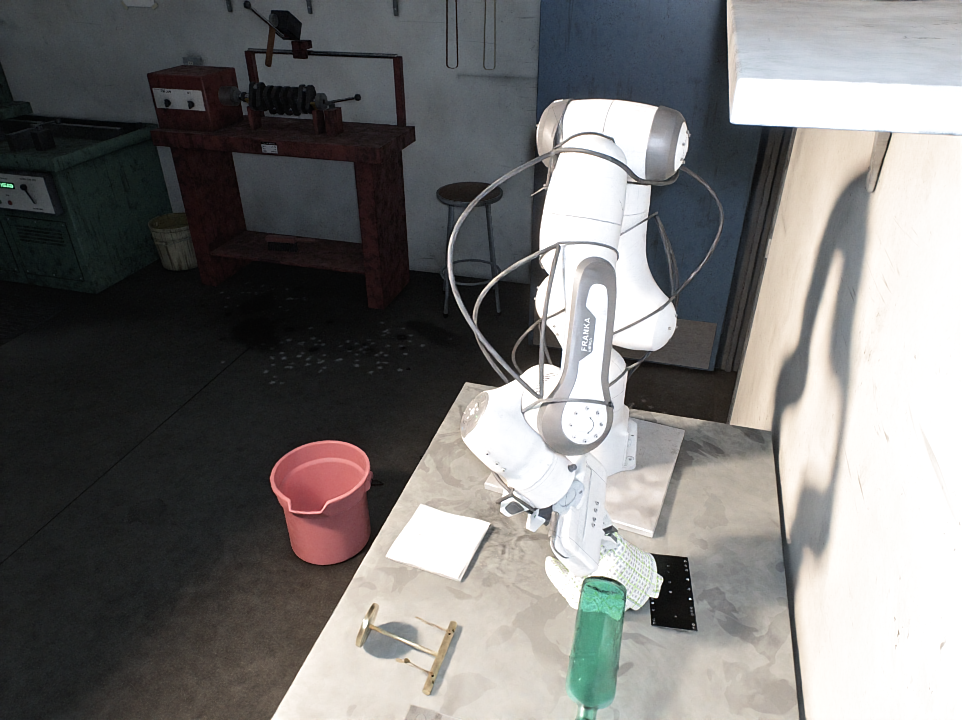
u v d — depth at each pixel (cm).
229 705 191.8
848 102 30.0
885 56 35.5
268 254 407.4
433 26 362.6
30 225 400.1
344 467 245.4
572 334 89.0
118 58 425.6
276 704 192.0
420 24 364.0
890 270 89.4
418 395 320.4
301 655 204.9
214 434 296.3
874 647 75.2
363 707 97.8
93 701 193.2
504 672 102.3
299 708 97.8
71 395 322.3
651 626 109.0
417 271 439.0
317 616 216.6
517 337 366.0
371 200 361.2
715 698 98.7
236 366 343.1
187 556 238.0
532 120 372.1
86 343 363.6
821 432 112.1
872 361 91.1
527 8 345.3
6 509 258.3
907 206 86.6
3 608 220.2
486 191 90.4
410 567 119.4
